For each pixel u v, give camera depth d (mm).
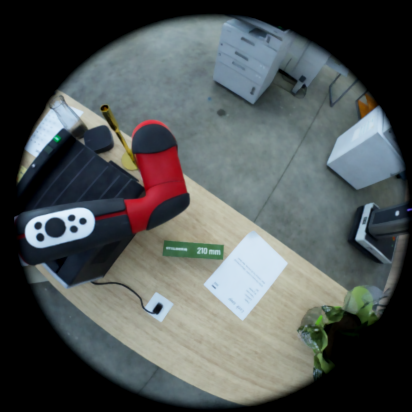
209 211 717
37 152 660
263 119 2027
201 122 1894
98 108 1763
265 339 641
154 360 571
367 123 1526
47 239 228
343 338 501
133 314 597
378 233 1520
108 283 601
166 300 619
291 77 2287
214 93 2010
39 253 227
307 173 1954
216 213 719
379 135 1290
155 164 324
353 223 1860
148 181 329
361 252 1851
